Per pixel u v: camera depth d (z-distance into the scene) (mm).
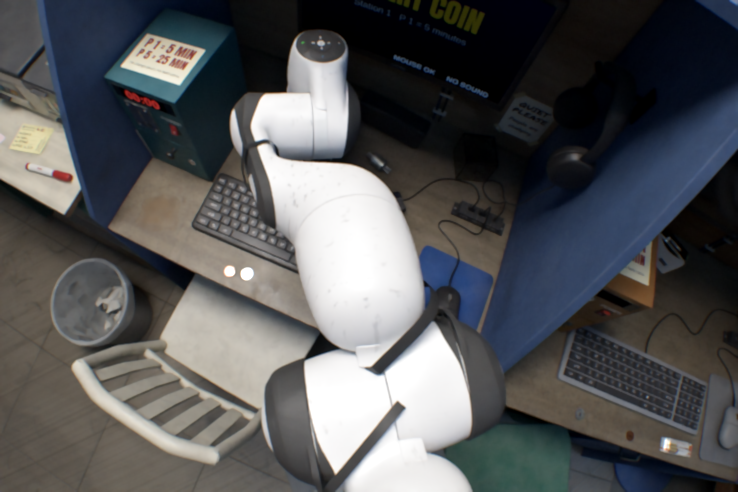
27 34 699
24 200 1284
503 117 886
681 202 364
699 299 907
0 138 801
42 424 1259
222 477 1296
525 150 953
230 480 1296
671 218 380
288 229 398
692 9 413
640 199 430
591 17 587
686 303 898
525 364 806
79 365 638
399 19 661
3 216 1500
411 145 936
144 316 1362
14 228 1490
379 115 887
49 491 1180
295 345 1067
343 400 304
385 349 316
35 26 708
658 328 866
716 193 669
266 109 518
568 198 646
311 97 541
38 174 784
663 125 425
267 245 811
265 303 792
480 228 898
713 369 845
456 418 308
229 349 1042
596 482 1409
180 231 821
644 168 442
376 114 888
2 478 1160
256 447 1346
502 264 862
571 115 618
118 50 621
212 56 647
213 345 1040
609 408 790
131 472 1256
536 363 809
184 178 861
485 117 913
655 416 779
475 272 858
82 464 1236
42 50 700
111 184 763
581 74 696
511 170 960
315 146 549
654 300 890
